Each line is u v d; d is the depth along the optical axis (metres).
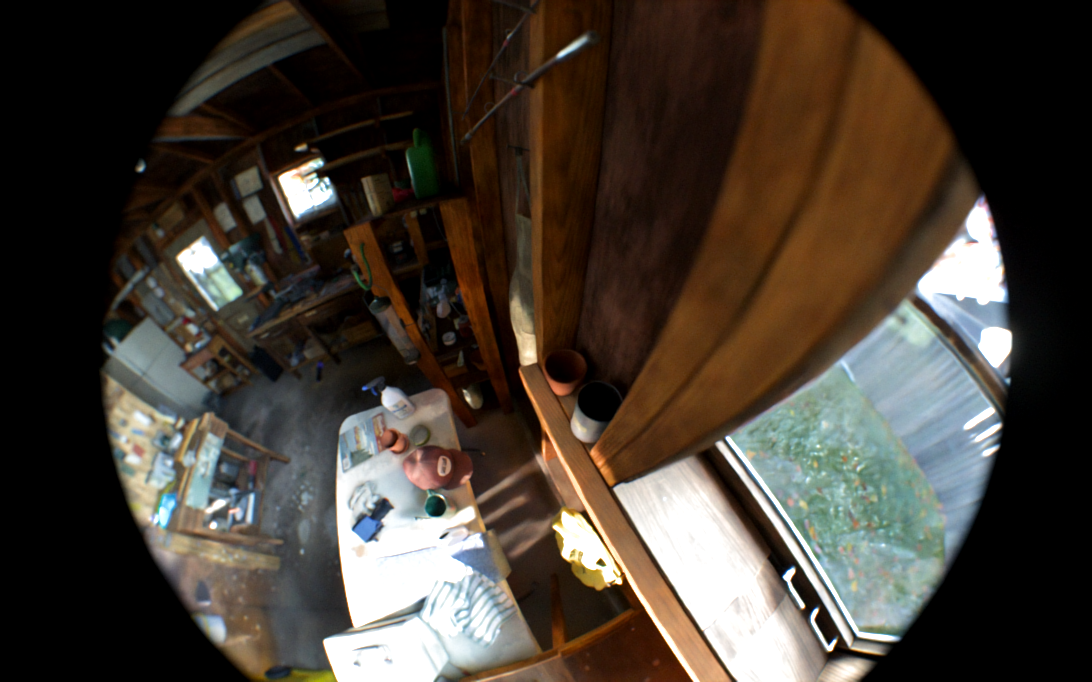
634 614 0.298
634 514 0.237
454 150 0.859
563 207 0.259
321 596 0.456
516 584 0.820
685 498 0.246
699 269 0.099
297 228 1.178
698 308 0.108
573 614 0.699
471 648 0.268
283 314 1.165
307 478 0.991
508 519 1.097
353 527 0.420
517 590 0.794
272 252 1.138
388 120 0.964
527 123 0.337
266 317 1.092
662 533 0.215
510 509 1.142
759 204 0.058
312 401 1.474
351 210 1.359
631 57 0.108
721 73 0.066
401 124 1.147
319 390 1.574
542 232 0.274
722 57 0.056
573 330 0.458
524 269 0.564
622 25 0.086
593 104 0.167
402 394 0.755
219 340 0.969
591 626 0.642
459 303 1.179
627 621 0.277
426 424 0.797
